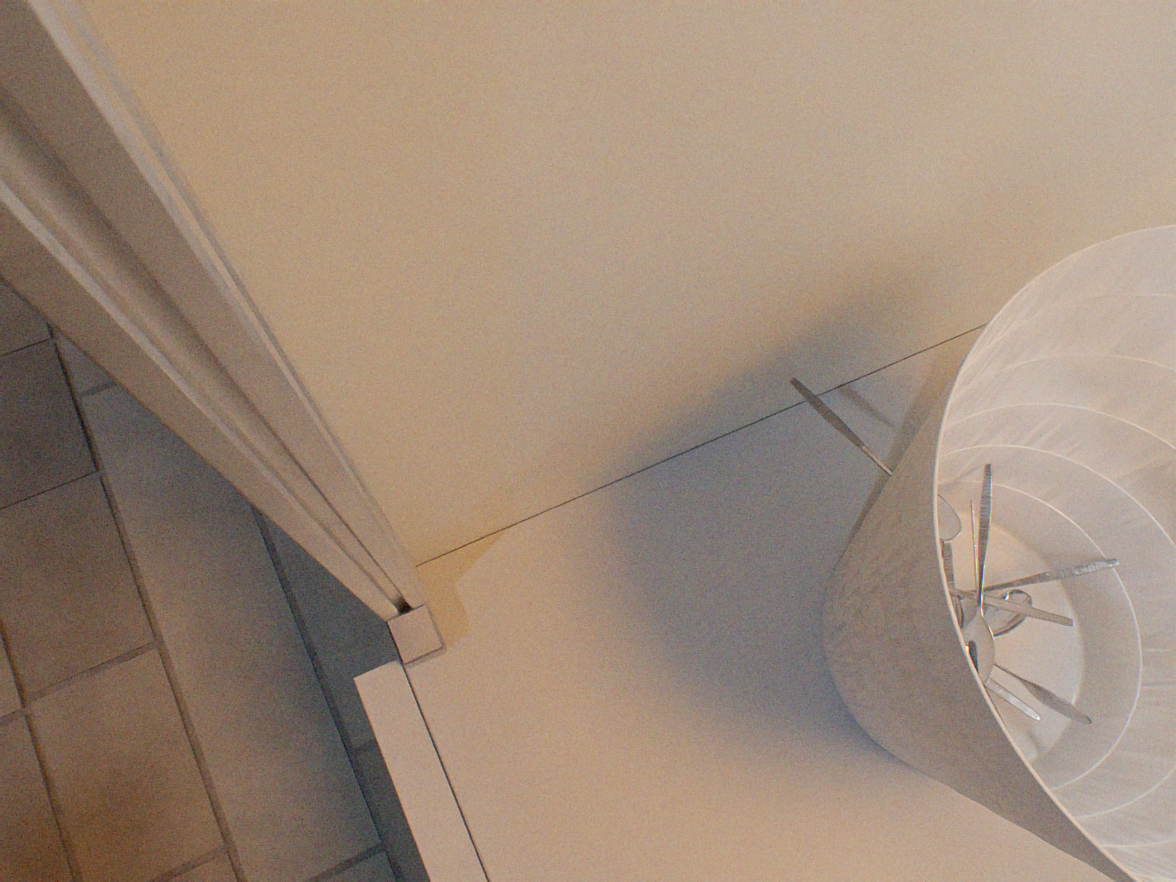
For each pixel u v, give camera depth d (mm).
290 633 1388
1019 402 486
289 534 315
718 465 614
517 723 550
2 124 124
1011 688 574
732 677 568
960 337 662
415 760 541
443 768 562
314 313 247
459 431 383
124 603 1382
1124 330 430
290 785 1318
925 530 324
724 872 531
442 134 202
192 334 180
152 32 147
